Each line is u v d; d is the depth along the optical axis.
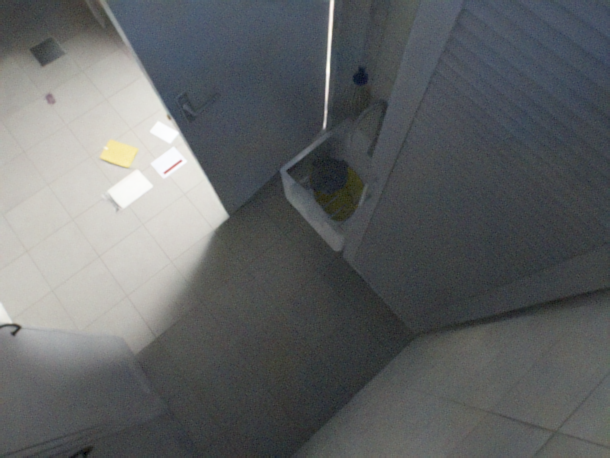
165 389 2.046
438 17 0.620
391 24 1.447
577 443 0.474
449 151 0.819
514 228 0.814
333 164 2.135
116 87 2.647
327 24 1.723
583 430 0.485
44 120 2.576
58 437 1.147
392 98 0.852
